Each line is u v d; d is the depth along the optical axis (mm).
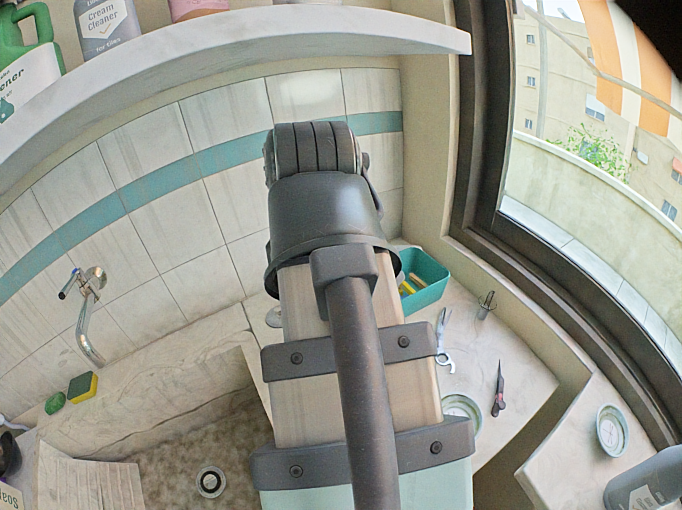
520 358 442
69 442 522
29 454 459
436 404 107
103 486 528
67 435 505
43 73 109
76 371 554
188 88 317
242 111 382
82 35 104
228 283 620
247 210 524
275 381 117
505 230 486
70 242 379
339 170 168
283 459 99
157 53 134
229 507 563
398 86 434
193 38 137
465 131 400
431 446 94
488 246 510
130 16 119
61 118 133
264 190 510
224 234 537
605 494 171
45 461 443
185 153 393
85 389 516
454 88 341
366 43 234
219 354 572
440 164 486
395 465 72
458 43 201
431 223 613
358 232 135
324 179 147
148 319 579
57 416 508
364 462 71
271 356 117
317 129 158
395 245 686
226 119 382
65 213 341
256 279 647
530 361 432
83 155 298
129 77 140
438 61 315
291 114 420
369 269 84
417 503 90
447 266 628
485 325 510
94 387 543
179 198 444
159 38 123
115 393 537
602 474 197
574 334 354
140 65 135
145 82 187
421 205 614
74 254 398
